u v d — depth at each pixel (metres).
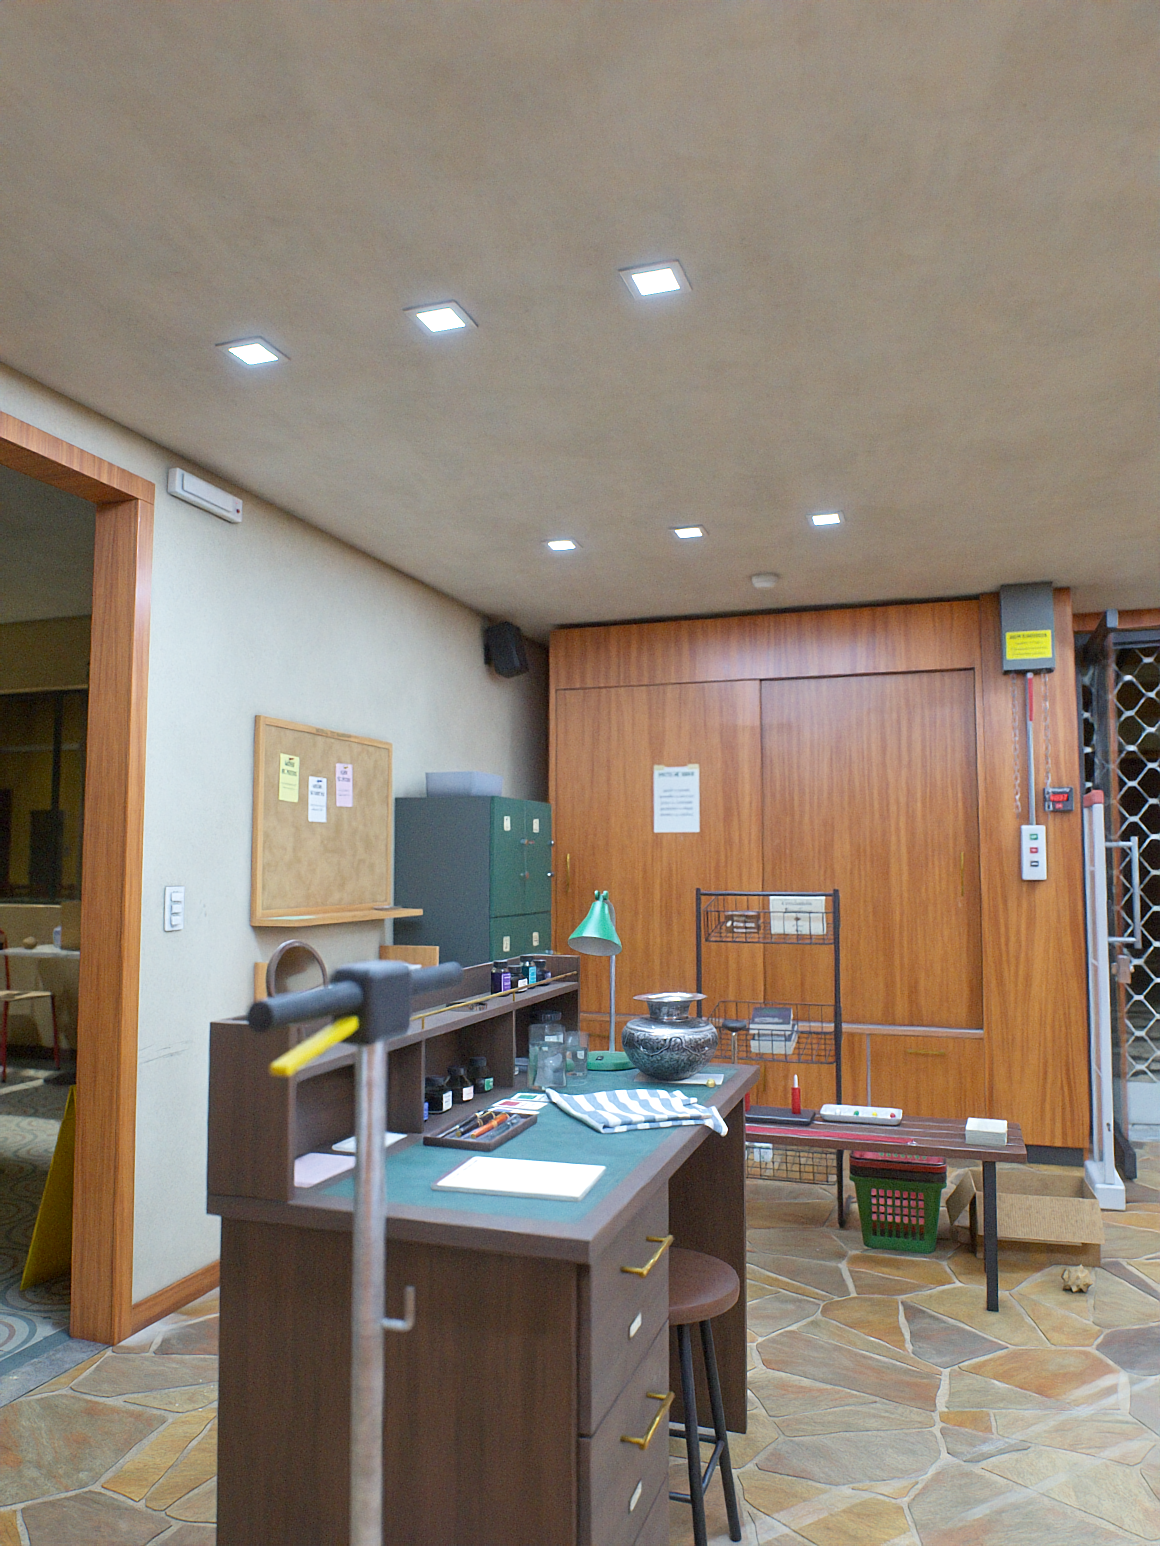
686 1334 1.829
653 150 1.769
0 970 6.992
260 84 1.613
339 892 3.824
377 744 4.096
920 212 1.936
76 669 6.966
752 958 4.894
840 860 4.834
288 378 2.613
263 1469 1.443
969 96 1.636
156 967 2.965
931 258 2.085
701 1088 2.179
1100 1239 3.241
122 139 1.735
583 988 5.141
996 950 4.555
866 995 4.755
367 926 4.039
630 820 5.126
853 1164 3.493
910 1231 3.444
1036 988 4.494
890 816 4.778
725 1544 1.952
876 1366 2.656
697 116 1.687
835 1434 2.340
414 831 4.222
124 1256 2.798
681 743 5.073
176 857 3.054
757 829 4.929
